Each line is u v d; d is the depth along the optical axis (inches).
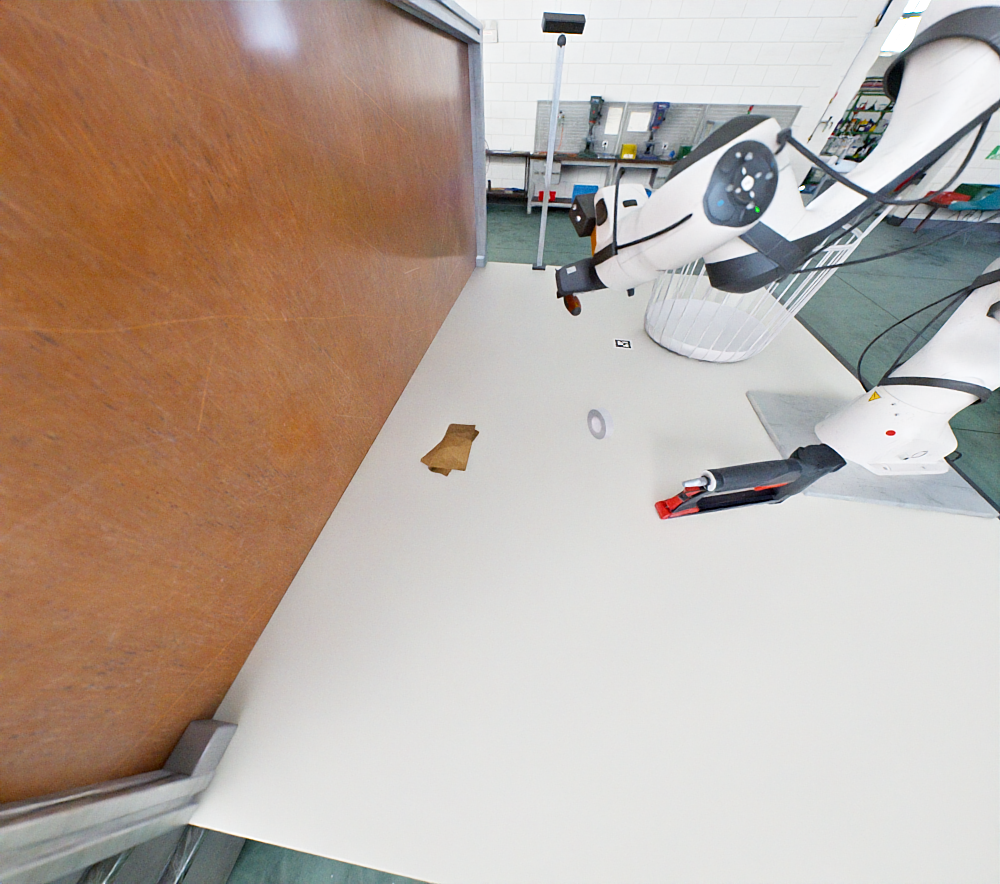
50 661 9.29
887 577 19.72
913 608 18.52
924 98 11.75
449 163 36.10
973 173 189.00
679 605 18.46
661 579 19.45
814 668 16.49
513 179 228.95
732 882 11.93
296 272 16.42
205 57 11.19
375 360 25.47
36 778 9.32
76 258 8.77
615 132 200.83
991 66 10.50
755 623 17.88
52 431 8.75
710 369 34.80
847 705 15.49
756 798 13.38
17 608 8.53
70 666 9.74
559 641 17.16
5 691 8.51
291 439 17.58
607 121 197.74
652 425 28.67
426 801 13.20
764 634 17.51
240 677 15.92
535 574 19.56
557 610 18.20
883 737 14.72
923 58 11.60
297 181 15.75
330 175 17.92
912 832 12.81
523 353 36.49
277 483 16.98
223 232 12.56
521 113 202.50
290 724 14.76
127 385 10.22
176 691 13.06
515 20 175.14
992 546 21.20
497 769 13.86
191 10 10.62
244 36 12.39
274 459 16.57
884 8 150.78
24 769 9.05
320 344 18.90
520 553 20.45
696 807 13.19
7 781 8.76
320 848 12.34
